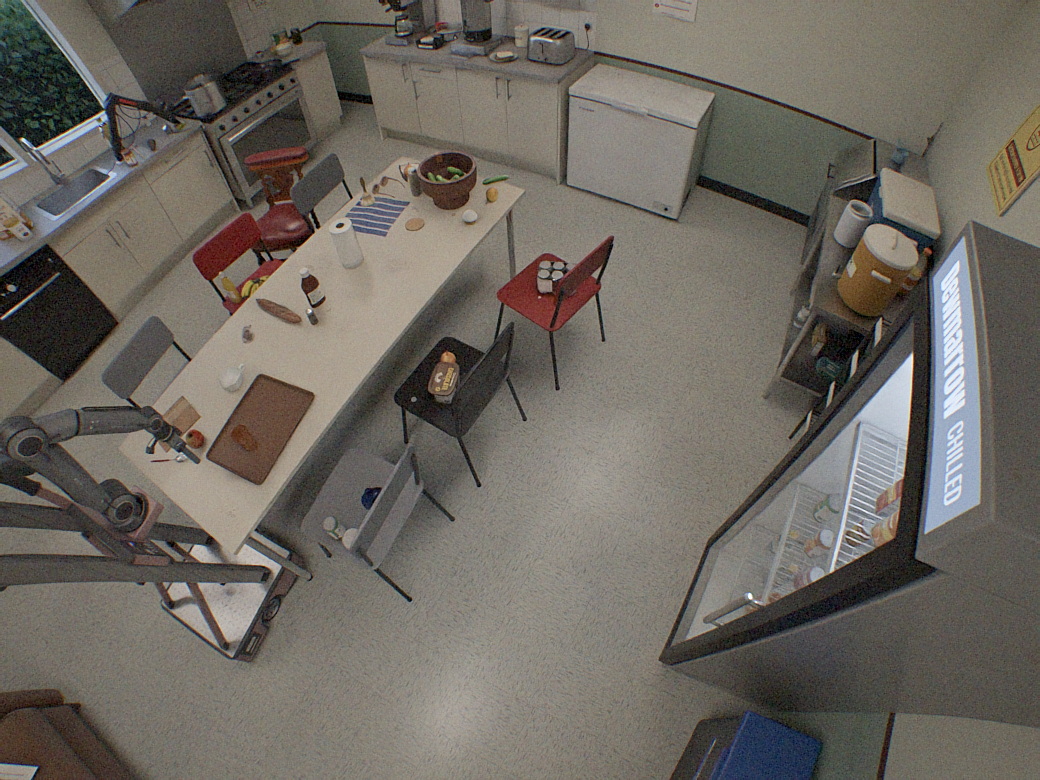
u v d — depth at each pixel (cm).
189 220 342.3
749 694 177.4
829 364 257.3
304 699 197.4
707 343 300.2
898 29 225.9
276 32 365.9
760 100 305.2
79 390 290.5
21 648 201.3
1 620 208.4
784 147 322.8
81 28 257.3
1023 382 52.1
